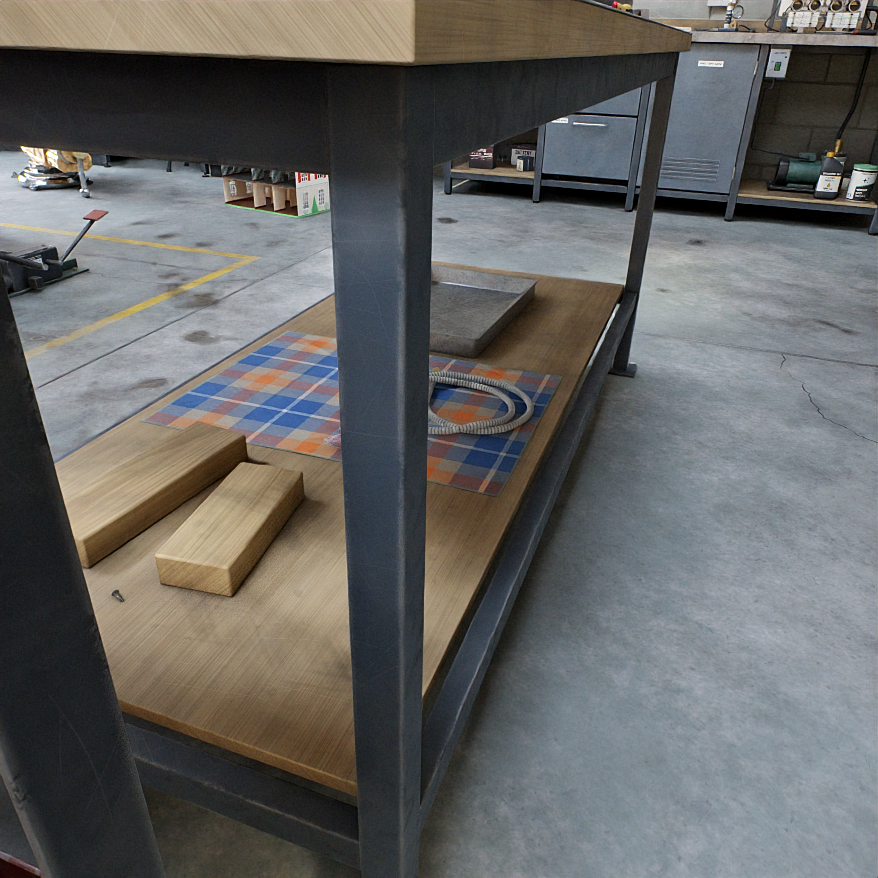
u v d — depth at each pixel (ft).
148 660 2.467
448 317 5.565
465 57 1.043
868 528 4.735
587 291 6.278
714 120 12.364
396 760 1.734
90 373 6.538
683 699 3.453
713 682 3.551
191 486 3.303
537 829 2.863
